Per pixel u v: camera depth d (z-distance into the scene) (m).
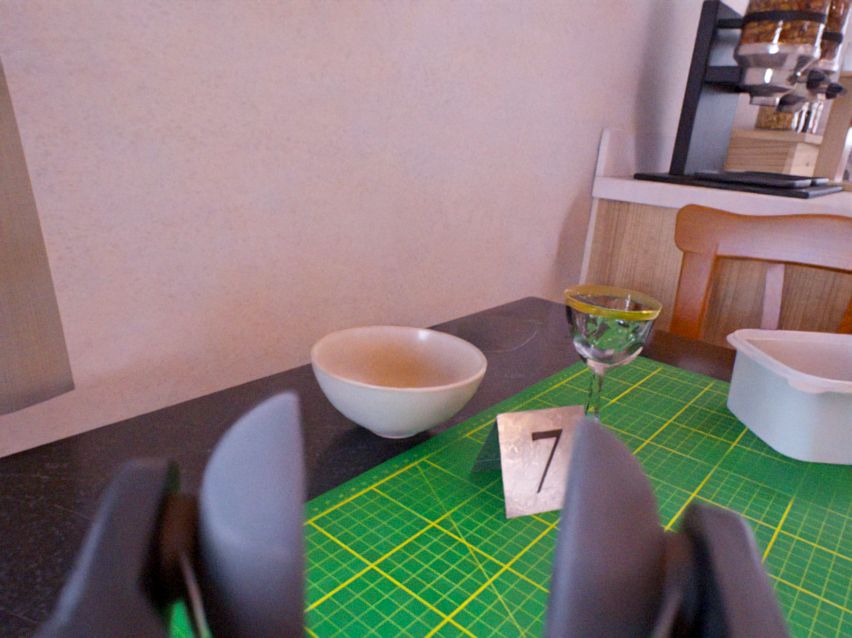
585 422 0.082
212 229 0.596
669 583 0.076
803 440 0.451
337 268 0.737
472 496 0.380
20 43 0.440
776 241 0.918
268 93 0.603
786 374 0.447
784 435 0.459
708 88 1.173
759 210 1.016
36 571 0.297
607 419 0.499
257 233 0.637
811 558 0.347
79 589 0.058
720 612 0.064
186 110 0.545
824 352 0.542
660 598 0.076
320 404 0.492
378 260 0.789
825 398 0.437
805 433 0.449
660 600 0.076
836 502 0.405
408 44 0.729
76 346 0.526
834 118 1.373
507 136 0.937
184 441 0.422
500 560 0.326
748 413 0.501
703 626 0.073
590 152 1.160
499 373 0.584
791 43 1.016
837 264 0.880
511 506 0.362
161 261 0.565
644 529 0.072
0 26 0.429
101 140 0.498
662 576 0.076
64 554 0.310
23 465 0.381
